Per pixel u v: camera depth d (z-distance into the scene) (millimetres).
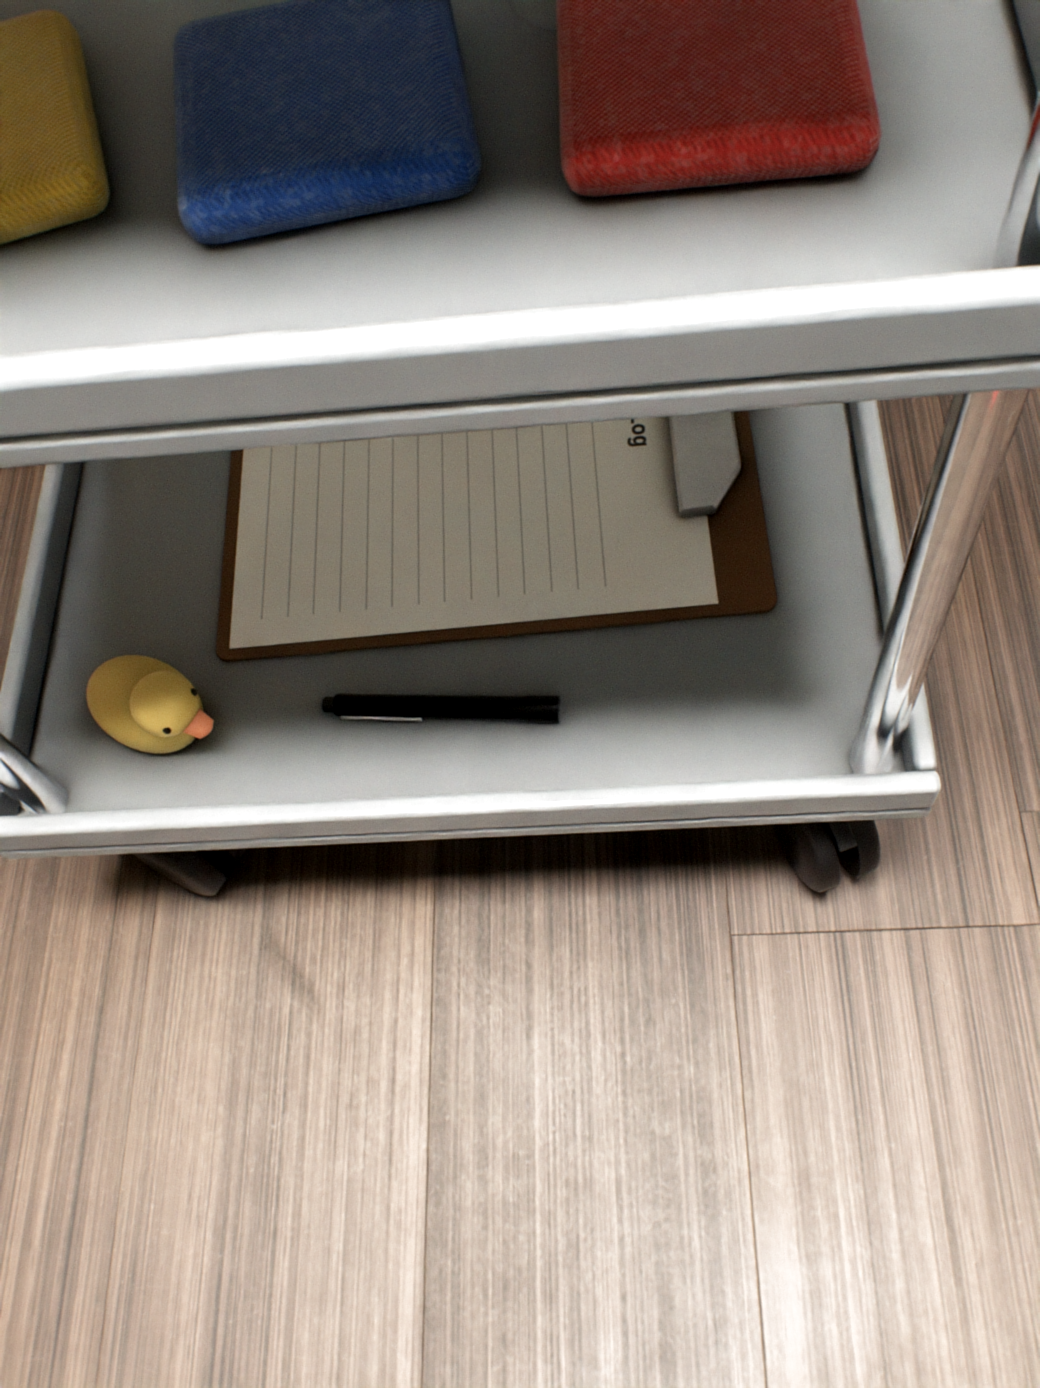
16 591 940
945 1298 667
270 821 660
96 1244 728
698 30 395
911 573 490
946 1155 698
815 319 335
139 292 400
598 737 687
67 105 415
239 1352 694
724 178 383
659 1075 734
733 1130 716
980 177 382
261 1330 698
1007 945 745
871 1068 723
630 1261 692
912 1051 724
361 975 780
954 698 818
